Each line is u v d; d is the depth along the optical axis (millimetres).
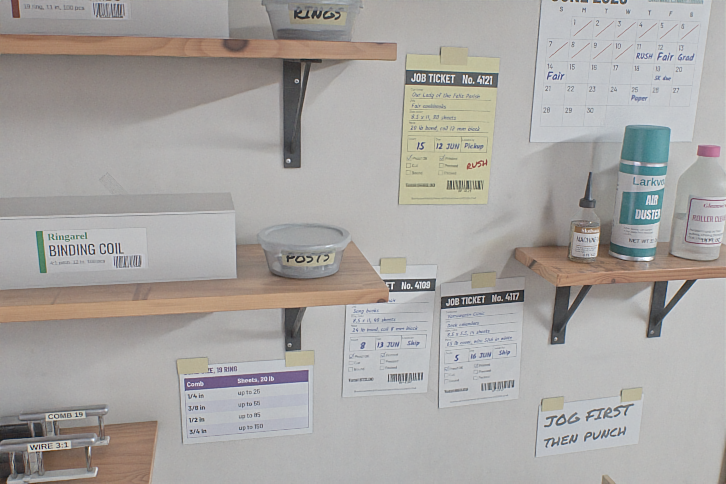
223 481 1086
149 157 934
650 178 984
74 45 680
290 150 967
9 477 857
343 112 972
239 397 1052
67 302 748
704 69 1070
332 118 971
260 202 982
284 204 990
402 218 1032
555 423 1185
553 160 1057
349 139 984
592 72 1032
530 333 1130
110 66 895
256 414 1065
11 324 955
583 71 1028
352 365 1077
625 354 1179
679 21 1039
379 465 1137
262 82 939
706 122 1095
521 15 988
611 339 1165
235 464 1082
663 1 1025
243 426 1066
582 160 1067
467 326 1101
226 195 901
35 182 913
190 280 829
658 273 984
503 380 1141
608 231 1110
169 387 1026
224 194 907
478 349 1116
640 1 1018
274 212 990
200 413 1046
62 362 983
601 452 1224
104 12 731
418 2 954
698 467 1281
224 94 933
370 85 970
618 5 1012
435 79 986
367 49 739
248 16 913
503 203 1059
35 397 989
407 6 952
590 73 1031
